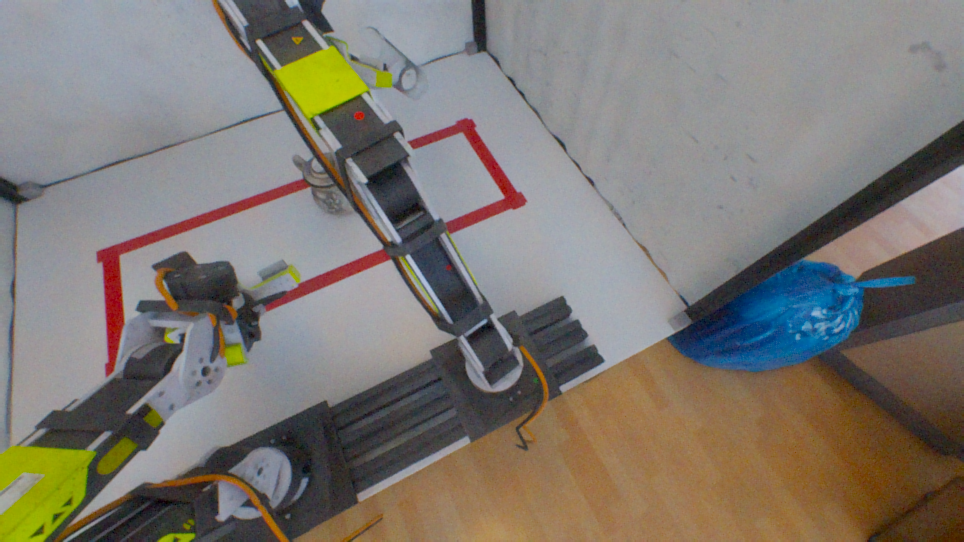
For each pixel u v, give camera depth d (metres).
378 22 0.912
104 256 0.799
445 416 0.660
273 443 0.583
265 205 0.853
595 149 0.805
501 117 0.966
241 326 0.424
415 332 0.725
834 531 1.284
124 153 0.902
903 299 1.220
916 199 1.866
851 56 0.353
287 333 0.725
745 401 1.466
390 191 0.384
